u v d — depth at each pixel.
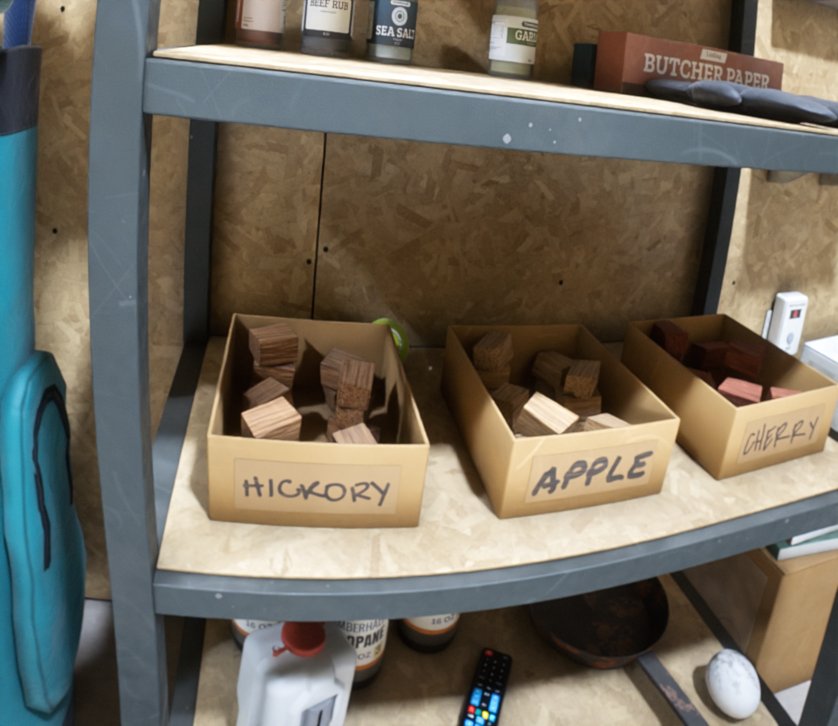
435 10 0.867
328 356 0.683
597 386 0.710
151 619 0.383
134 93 0.355
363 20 0.850
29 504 0.511
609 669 0.703
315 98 0.378
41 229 0.788
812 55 1.009
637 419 0.613
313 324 0.712
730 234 0.938
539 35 0.899
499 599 0.439
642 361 0.744
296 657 0.543
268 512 0.472
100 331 0.361
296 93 0.376
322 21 0.691
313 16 0.694
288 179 0.849
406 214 0.884
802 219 1.036
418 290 0.897
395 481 0.487
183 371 0.711
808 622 0.781
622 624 0.778
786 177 0.955
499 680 0.671
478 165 0.898
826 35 1.013
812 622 0.784
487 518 0.515
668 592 0.843
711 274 0.937
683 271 0.986
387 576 0.434
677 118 0.428
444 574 0.445
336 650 0.565
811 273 1.056
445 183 0.891
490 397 0.580
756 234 1.013
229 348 0.617
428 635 0.723
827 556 0.778
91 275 0.358
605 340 0.967
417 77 0.446
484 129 0.399
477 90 0.413
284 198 0.850
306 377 0.716
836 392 0.594
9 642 0.516
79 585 0.627
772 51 0.987
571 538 0.487
